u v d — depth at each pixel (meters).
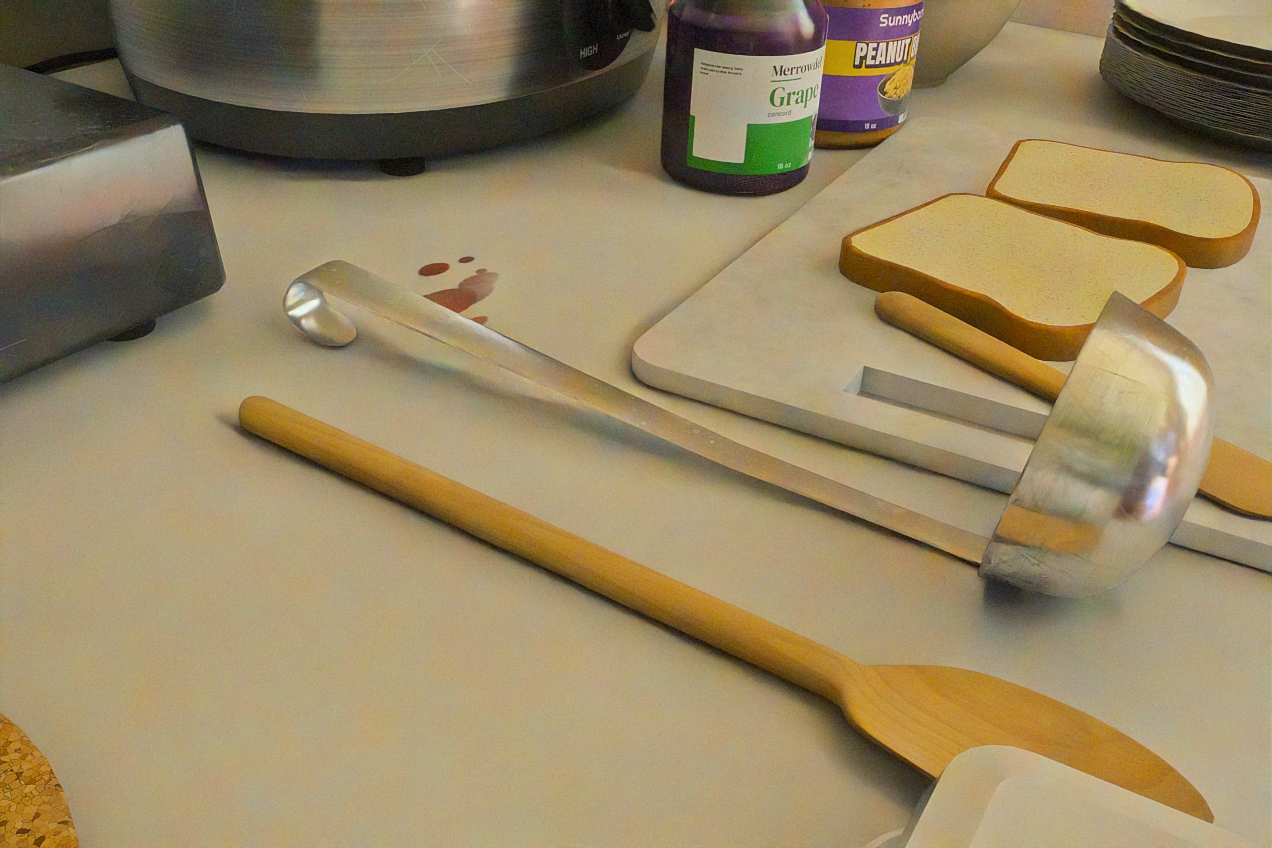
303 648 0.318
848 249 0.502
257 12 0.554
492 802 0.277
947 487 0.396
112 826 0.267
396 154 0.598
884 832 0.275
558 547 0.341
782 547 0.364
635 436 0.414
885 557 0.362
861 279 0.500
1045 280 0.482
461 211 0.577
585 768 0.287
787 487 0.382
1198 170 0.604
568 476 0.391
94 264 0.423
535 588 0.343
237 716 0.296
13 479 0.376
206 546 0.352
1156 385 0.300
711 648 0.325
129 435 0.400
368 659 0.315
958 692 0.306
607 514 0.374
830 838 0.273
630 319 0.488
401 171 0.612
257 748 0.288
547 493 0.383
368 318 0.479
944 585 0.352
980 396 0.427
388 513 0.370
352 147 0.590
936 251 0.502
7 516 0.360
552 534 0.345
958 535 0.368
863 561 0.360
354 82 0.569
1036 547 0.309
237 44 0.564
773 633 0.312
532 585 0.344
